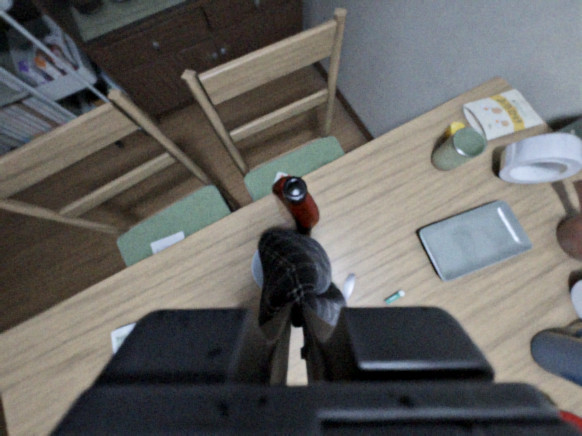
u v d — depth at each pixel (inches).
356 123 50.42
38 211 20.08
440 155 17.29
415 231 17.34
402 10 28.07
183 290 16.62
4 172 15.94
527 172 17.50
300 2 43.37
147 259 17.21
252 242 17.37
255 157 49.37
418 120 19.65
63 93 35.97
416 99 32.74
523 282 16.31
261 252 11.43
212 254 17.21
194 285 16.69
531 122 18.93
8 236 46.15
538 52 19.03
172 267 17.03
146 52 37.94
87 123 16.26
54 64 35.97
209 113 19.55
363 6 33.21
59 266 44.50
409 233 17.31
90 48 33.88
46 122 43.97
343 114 51.54
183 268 17.00
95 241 45.57
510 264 16.63
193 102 52.49
